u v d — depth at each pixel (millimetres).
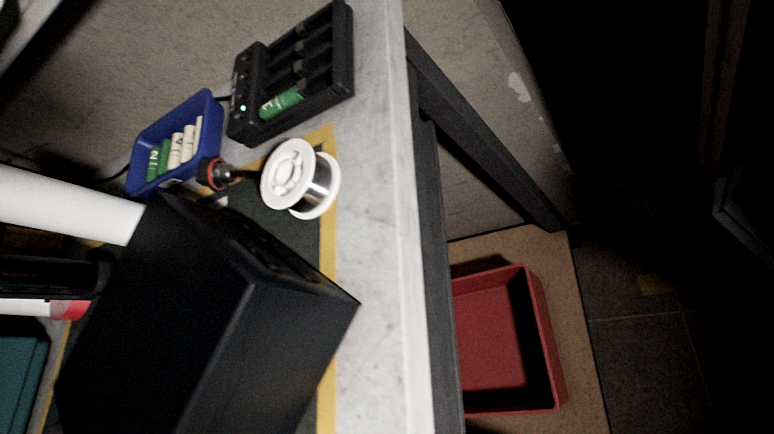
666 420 813
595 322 931
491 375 863
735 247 826
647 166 956
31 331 596
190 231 239
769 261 687
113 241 408
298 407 253
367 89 316
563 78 1144
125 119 523
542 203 723
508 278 852
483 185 754
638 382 855
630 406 851
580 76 1116
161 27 392
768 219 694
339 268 281
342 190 301
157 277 247
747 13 318
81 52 418
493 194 794
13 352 494
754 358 767
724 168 571
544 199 746
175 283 233
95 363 262
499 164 578
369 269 266
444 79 440
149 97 486
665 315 860
